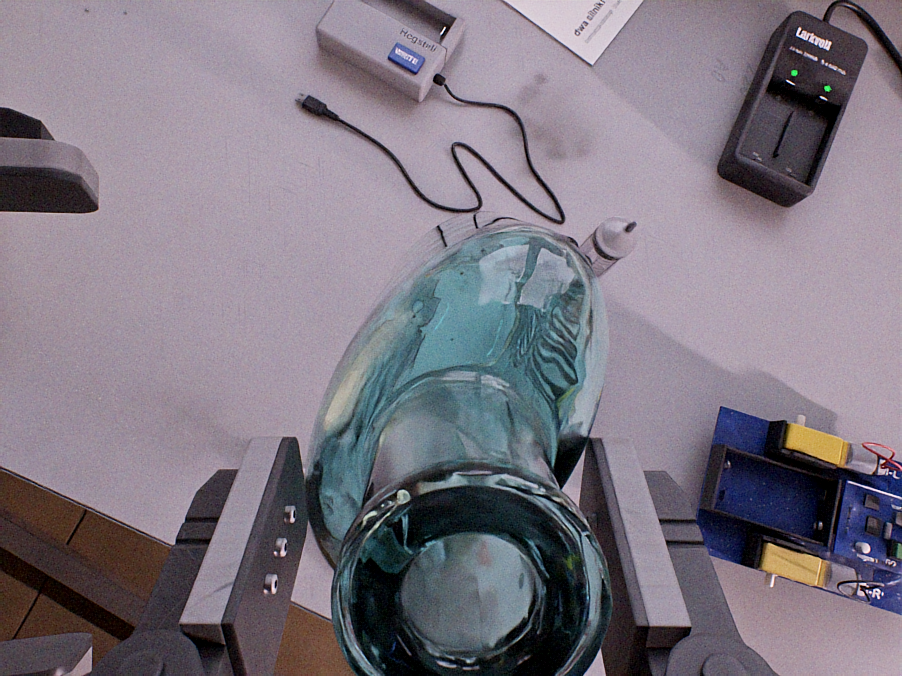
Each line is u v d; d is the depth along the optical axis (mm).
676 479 506
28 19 522
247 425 485
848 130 568
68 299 489
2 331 482
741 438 494
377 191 523
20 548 1029
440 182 529
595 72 557
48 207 139
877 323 541
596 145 546
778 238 546
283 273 506
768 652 491
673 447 510
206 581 91
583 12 563
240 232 509
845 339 536
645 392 515
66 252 495
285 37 538
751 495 488
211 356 491
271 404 489
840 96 538
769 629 493
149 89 521
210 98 524
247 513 101
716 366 523
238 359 493
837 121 534
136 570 1167
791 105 547
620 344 520
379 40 519
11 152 122
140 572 1167
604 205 538
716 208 546
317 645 1172
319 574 473
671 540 102
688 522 105
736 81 567
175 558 99
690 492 505
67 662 117
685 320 528
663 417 513
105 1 530
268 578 100
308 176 521
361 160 527
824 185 557
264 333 498
